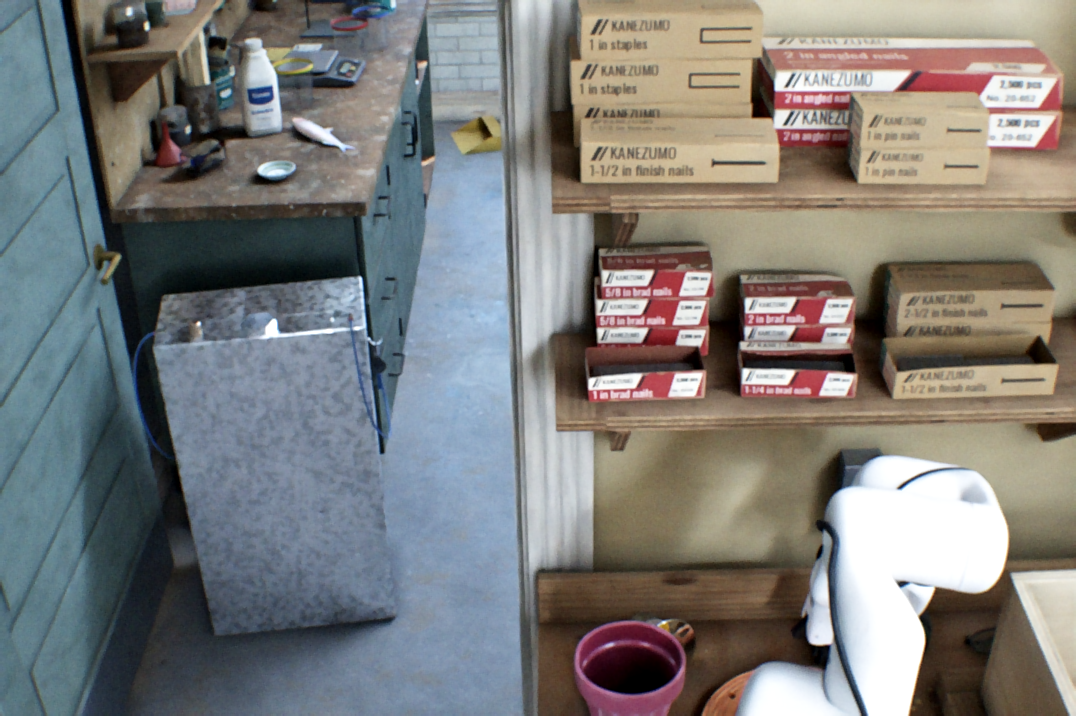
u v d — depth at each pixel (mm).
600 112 1378
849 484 1751
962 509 1187
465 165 5580
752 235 1608
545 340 1670
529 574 1880
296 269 3242
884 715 1155
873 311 1662
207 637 3117
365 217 3248
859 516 1180
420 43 5118
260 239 3199
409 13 4488
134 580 3002
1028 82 1345
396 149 3898
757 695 1198
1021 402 1491
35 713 2377
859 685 1155
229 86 3678
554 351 1682
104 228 3198
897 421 1487
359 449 2898
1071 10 1447
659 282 1547
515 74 1487
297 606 3108
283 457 2879
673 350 1551
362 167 3302
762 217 1595
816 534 1856
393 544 3416
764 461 1789
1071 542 1865
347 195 3155
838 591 1166
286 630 3137
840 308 1563
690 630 1779
